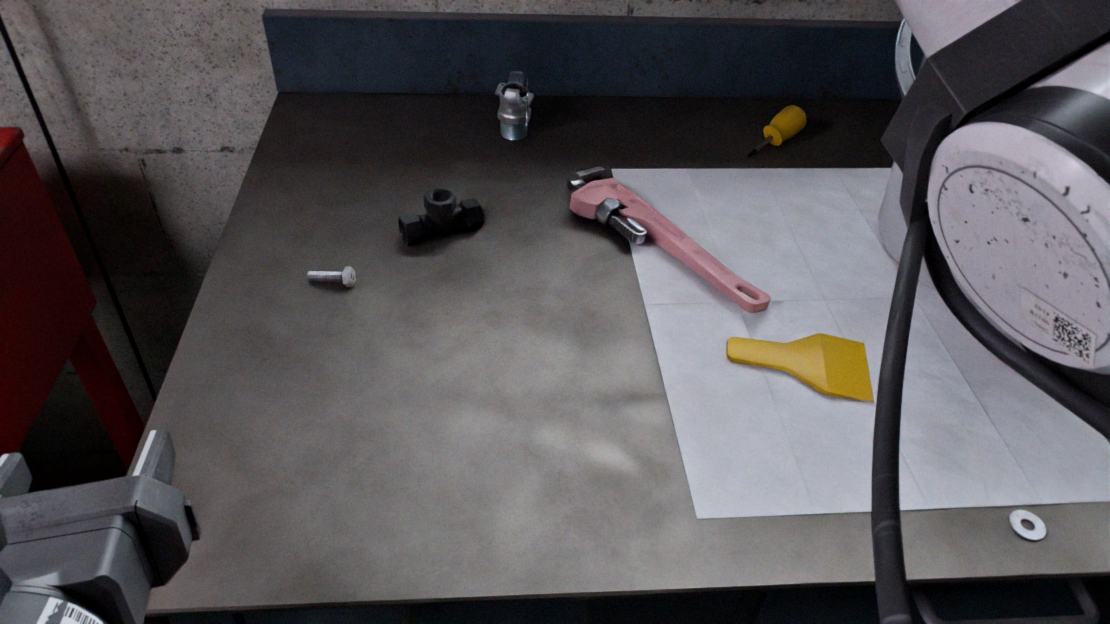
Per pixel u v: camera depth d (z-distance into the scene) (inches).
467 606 22.73
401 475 23.19
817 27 39.35
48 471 61.85
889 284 30.76
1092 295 7.62
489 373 26.35
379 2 38.96
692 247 30.71
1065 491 23.85
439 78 39.85
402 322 27.96
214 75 40.96
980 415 25.95
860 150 38.30
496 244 31.51
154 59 40.18
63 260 40.19
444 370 26.35
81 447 60.23
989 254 8.82
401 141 36.92
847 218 33.94
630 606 23.39
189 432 23.98
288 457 23.47
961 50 8.49
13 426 35.82
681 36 39.20
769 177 36.05
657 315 28.81
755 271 30.96
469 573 21.00
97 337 44.57
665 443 24.53
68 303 40.63
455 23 38.00
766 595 23.70
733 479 23.60
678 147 37.70
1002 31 8.35
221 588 20.37
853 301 29.91
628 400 25.76
